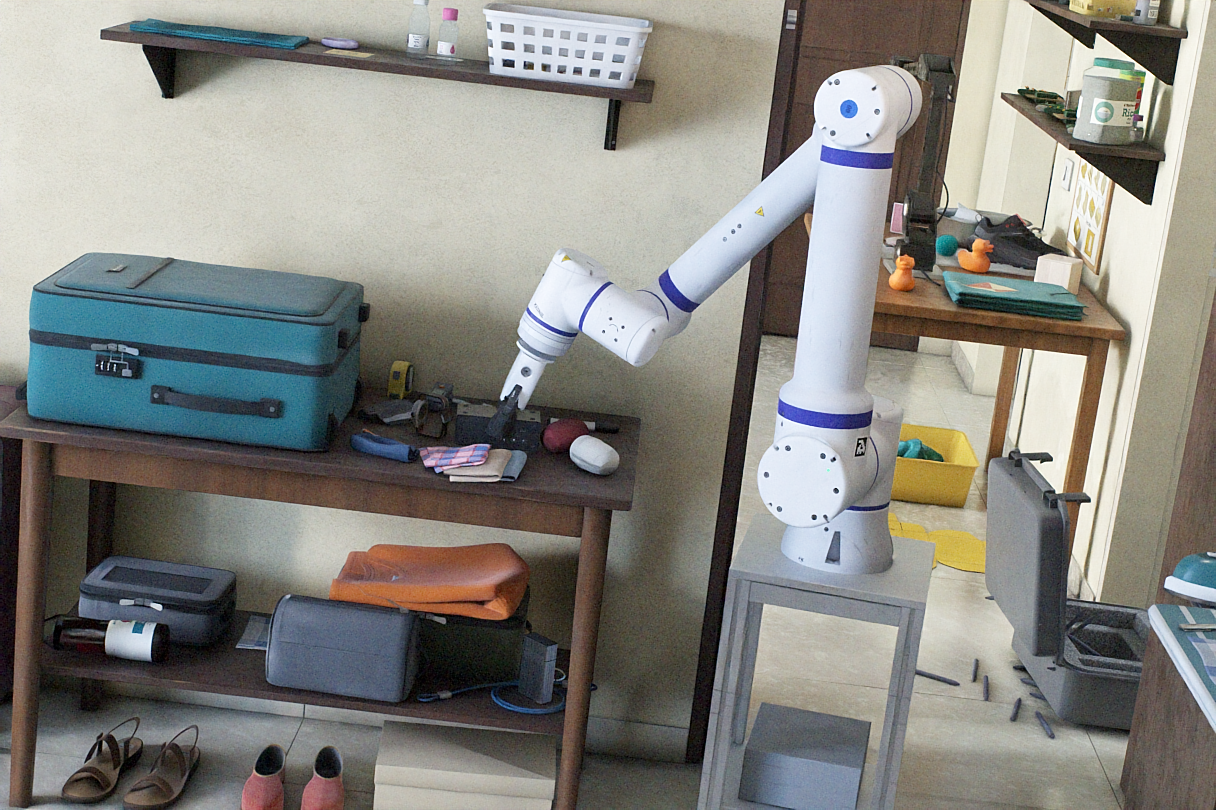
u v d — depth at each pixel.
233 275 3.671
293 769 3.952
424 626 3.791
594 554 3.508
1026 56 7.266
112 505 4.002
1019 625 4.639
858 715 4.520
